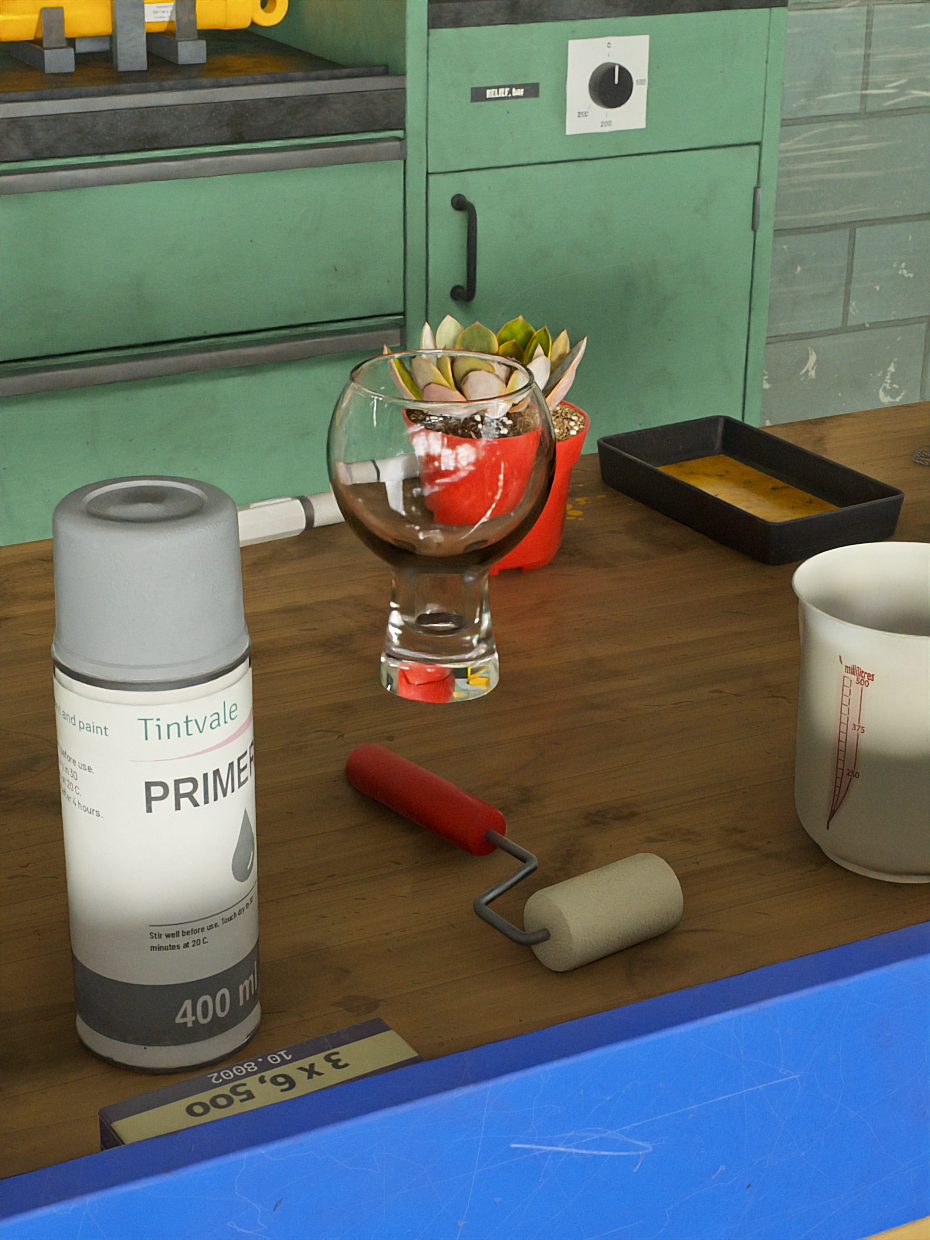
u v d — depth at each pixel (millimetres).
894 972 657
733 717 1042
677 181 3005
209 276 2746
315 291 2819
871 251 4142
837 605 927
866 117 4028
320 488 2925
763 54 2995
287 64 2929
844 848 895
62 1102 757
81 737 729
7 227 2609
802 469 1319
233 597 727
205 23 2972
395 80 2765
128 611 706
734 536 1232
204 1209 571
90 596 709
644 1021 628
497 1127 607
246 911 770
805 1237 681
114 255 2681
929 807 874
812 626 879
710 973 837
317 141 2747
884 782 873
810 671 887
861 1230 692
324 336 2820
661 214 3012
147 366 2719
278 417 2859
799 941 859
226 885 756
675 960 845
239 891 763
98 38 2999
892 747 866
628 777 985
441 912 876
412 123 2797
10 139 2573
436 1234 611
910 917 876
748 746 1014
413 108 2790
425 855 918
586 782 980
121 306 2708
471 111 2828
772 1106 654
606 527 1272
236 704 736
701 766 995
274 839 929
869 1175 685
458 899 885
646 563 1221
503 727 1030
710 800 965
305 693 1062
